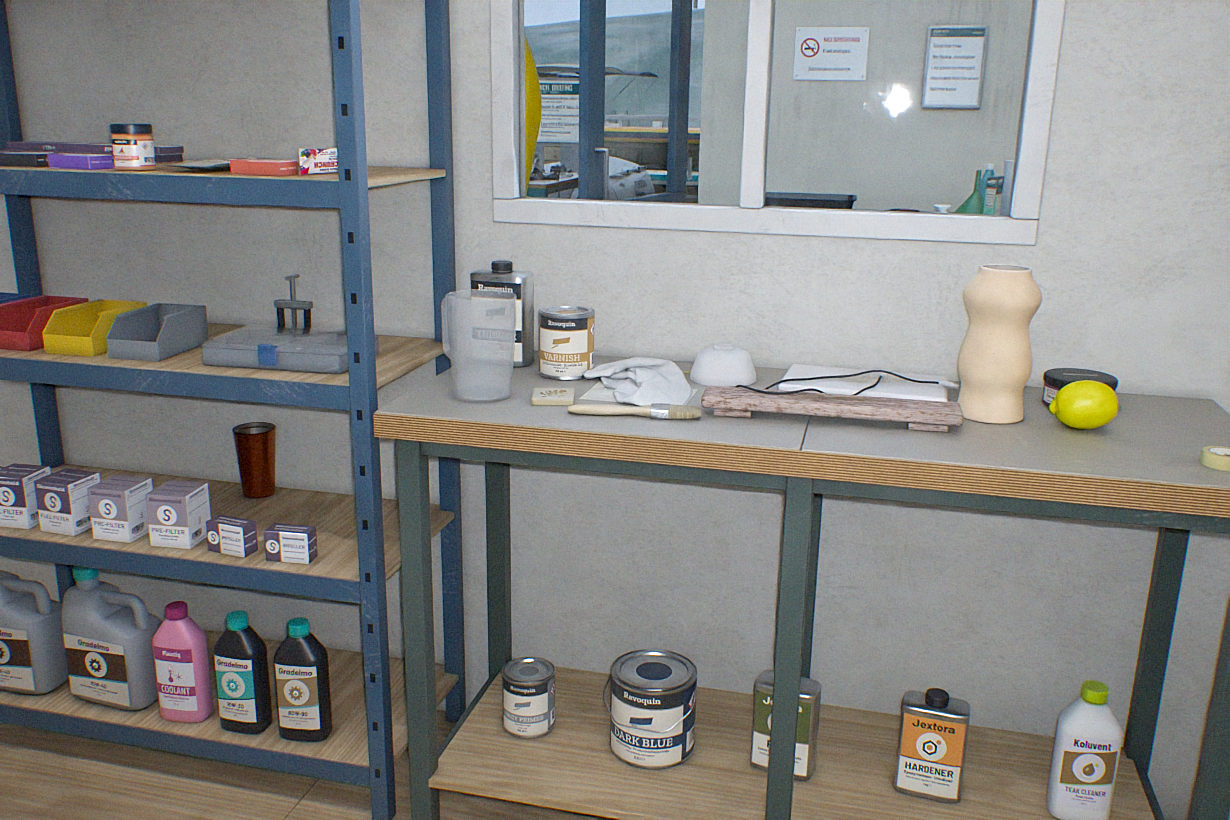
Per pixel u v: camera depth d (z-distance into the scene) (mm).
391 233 2154
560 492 2213
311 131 2139
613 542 2214
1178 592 1895
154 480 2397
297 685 2054
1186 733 2028
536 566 2272
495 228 2099
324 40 2083
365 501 1865
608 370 1900
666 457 1598
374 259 2178
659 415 1679
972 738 2050
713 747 2007
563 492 2212
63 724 2175
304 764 2050
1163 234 1815
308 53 2098
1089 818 1801
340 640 2444
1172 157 1782
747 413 1695
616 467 1667
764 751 1926
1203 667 1988
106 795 2110
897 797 1870
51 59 2238
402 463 1748
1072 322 1887
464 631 2357
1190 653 1987
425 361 2035
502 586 2224
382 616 1936
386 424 1698
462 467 2253
